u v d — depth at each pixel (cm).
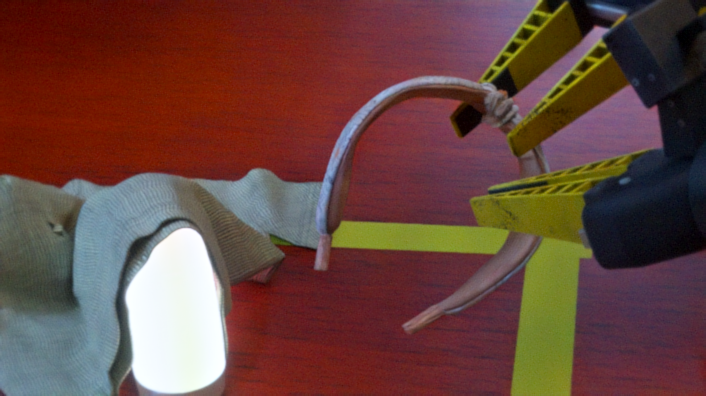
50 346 119.7
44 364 118.2
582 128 148.2
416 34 167.1
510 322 122.5
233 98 156.4
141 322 112.4
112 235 114.8
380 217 136.4
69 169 145.8
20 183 122.6
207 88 158.5
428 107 153.1
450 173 142.2
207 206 123.8
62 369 118.4
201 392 114.1
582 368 117.2
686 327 121.0
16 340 118.9
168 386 113.3
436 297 125.8
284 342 121.6
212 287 114.2
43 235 122.7
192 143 149.0
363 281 128.2
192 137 150.0
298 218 135.8
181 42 167.9
